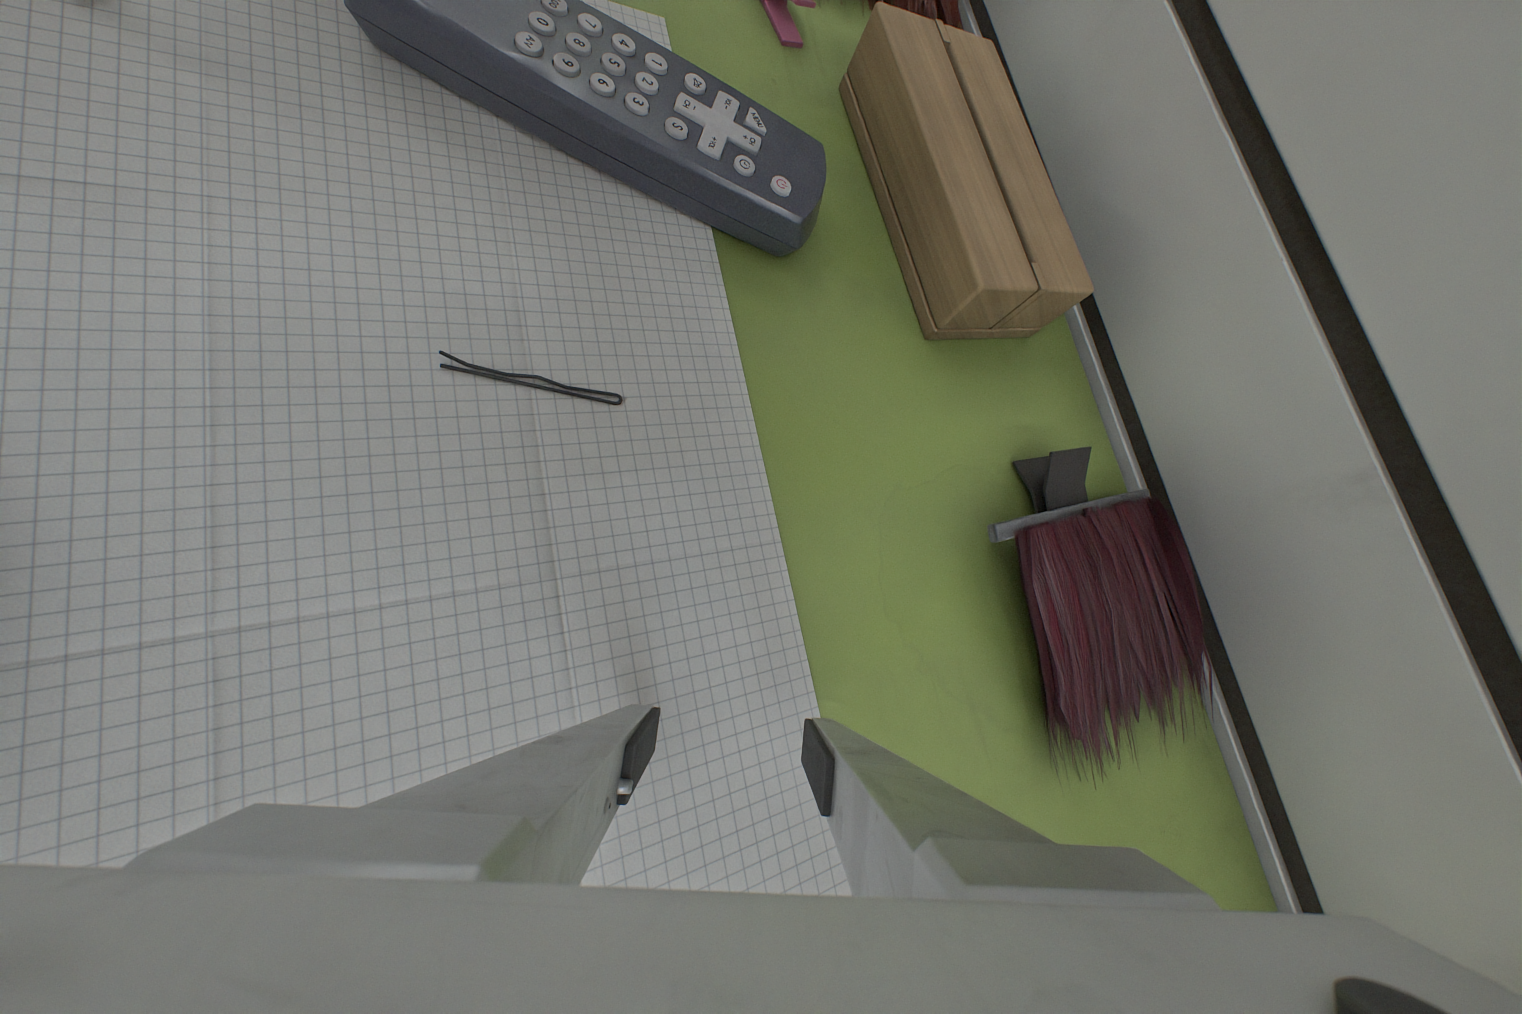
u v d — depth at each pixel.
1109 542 0.189
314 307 0.126
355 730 0.108
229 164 0.126
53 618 0.095
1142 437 0.246
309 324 0.124
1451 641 0.158
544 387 0.142
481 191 0.151
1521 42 0.133
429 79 0.153
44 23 0.119
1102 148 0.233
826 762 0.098
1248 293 0.192
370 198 0.137
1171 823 0.196
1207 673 0.223
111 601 0.099
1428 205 0.151
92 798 0.092
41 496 0.099
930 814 0.068
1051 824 0.174
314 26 0.143
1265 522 0.197
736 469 0.160
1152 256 0.220
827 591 0.163
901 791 0.077
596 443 0.145
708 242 0.179
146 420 0.108
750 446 0.164
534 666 0.124
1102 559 0.189
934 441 0.199
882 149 0.212
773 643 0.150
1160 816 0.195
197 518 0.107
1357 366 0.177
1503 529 0.146
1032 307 0.207
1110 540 0.192
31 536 0.097
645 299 0.163
